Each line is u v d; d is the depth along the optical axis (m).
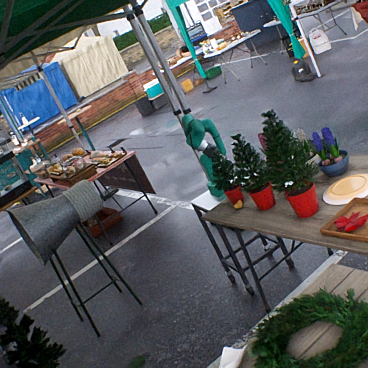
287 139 2.271
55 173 5.554
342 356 1.200
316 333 1.395
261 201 2.578
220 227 3.144
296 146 2.199
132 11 3.758
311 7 9.650
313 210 2.313
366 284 1.482
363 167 2.517
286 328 1.415
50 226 3.465
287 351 1.384
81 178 5.044
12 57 3.351
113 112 14.379
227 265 3.428
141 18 3.792
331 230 2.116
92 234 5.692
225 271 3.563
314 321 1.421
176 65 11.514
